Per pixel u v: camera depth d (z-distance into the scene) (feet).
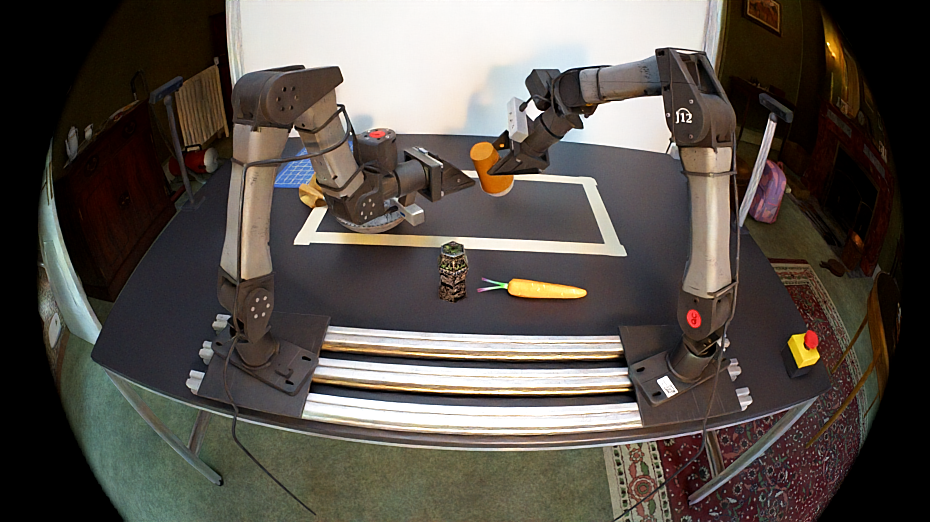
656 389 1.699
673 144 4.169
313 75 1.376
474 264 2.592
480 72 3.777
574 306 2.331
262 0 3.117
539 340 2.002
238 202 1.397
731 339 2.112
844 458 2.655
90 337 3.945
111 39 3.828
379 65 3.719
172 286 2.272
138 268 2.381
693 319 1.600
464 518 3.276
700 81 1.446
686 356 1.667
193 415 3.748
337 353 2.000
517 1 3.284
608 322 2.236
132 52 5.169
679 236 2.943
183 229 2.793
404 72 3.775
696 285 1.540
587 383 1.799
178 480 2.986
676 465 3.594
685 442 3.812
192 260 2.497
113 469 2.528
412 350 1.964
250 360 1.666
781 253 6.796
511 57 3.666
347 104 3.983
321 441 3.817
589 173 3.664
